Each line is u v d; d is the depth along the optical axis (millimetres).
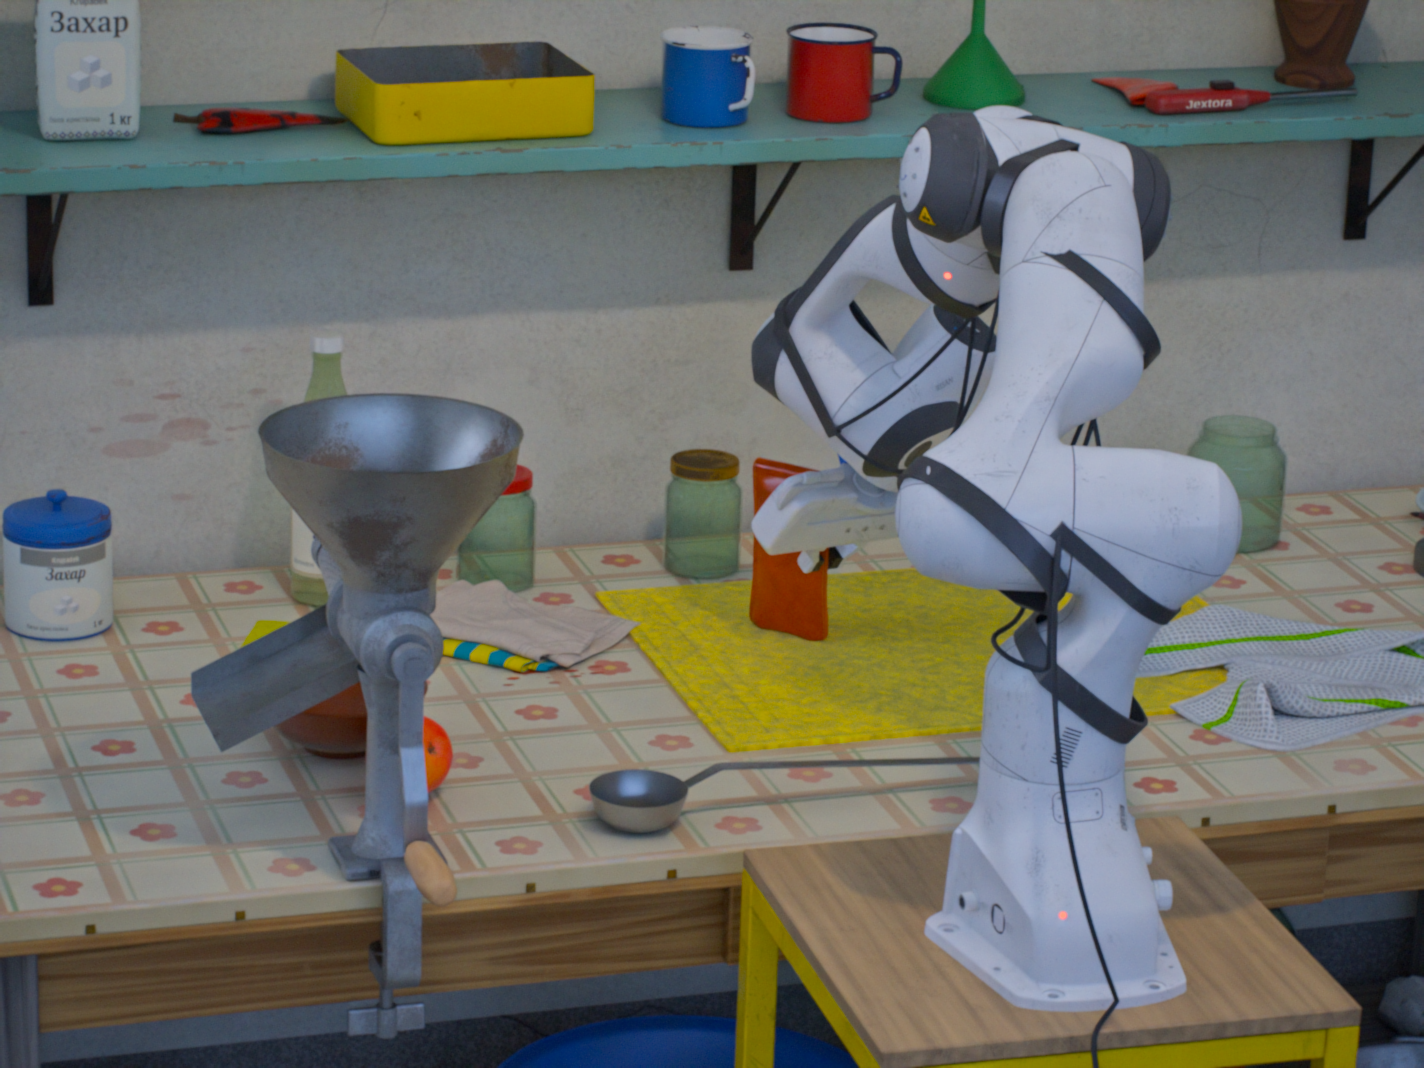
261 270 3882
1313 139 3925
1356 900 4507
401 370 3958
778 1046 3987
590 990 4240
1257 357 4251
